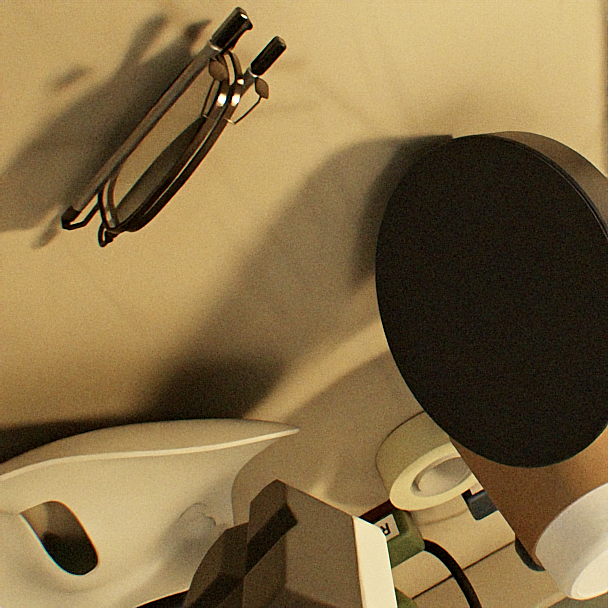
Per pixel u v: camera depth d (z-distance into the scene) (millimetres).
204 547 307
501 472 255
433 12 201
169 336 235
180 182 167
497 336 213
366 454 336
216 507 296
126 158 178
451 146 209
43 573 265
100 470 259
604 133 264
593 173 209
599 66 242
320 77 199
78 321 216
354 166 224
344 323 269
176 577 294
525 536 248
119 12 165
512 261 206
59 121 175
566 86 241
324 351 275
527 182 200
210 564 82
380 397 311
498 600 465
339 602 71
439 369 224
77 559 291
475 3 205
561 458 211
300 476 323
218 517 300
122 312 221
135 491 272
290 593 68
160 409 256
